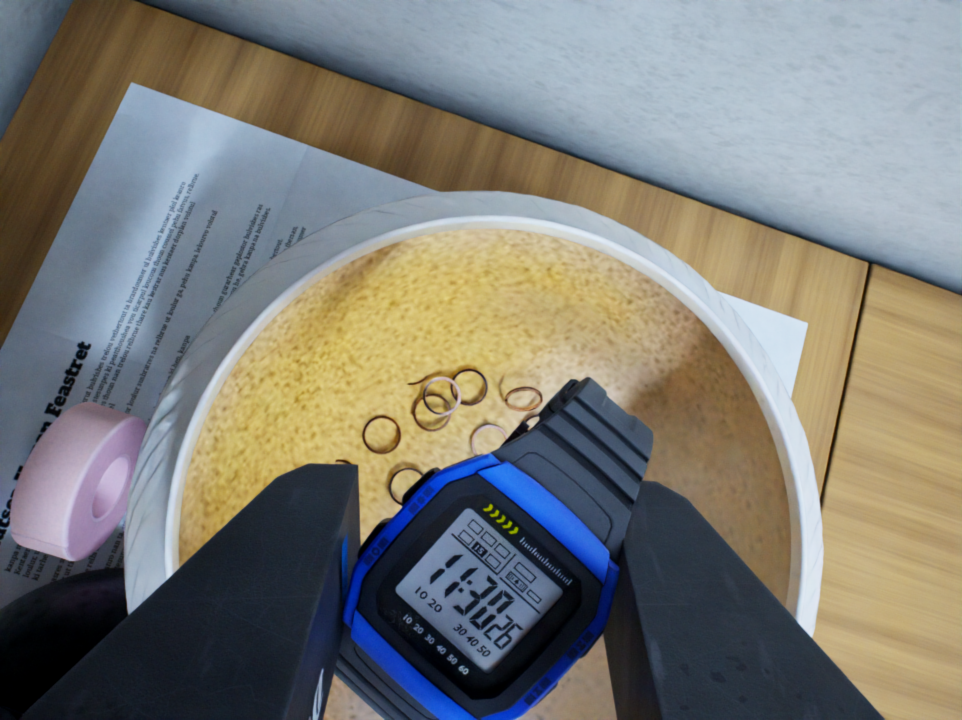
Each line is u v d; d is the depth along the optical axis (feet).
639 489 0.467
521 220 0.881
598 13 1.066
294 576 0.381
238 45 1.368
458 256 1.117
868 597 1.324
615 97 1.248
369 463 1.209
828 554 1.329
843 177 1.265
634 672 0.374
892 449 1.383
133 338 1.243
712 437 1.133
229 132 1.333
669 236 1.407
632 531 0.430
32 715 0.303
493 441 1.250
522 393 1.258
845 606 1.315
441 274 1.138
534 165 1.399
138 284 1.261
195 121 1.328
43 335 1.226
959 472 1.392
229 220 1.302
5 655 0.939
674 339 1.124
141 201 1.289
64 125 1.298
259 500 0.434
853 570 1.329
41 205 1.267
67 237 1.261
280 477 0.455
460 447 1.243
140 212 1.285
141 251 1.272
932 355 1.431
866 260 1.518
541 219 0.885
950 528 1.368
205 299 1.271
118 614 0.997
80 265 1.255
